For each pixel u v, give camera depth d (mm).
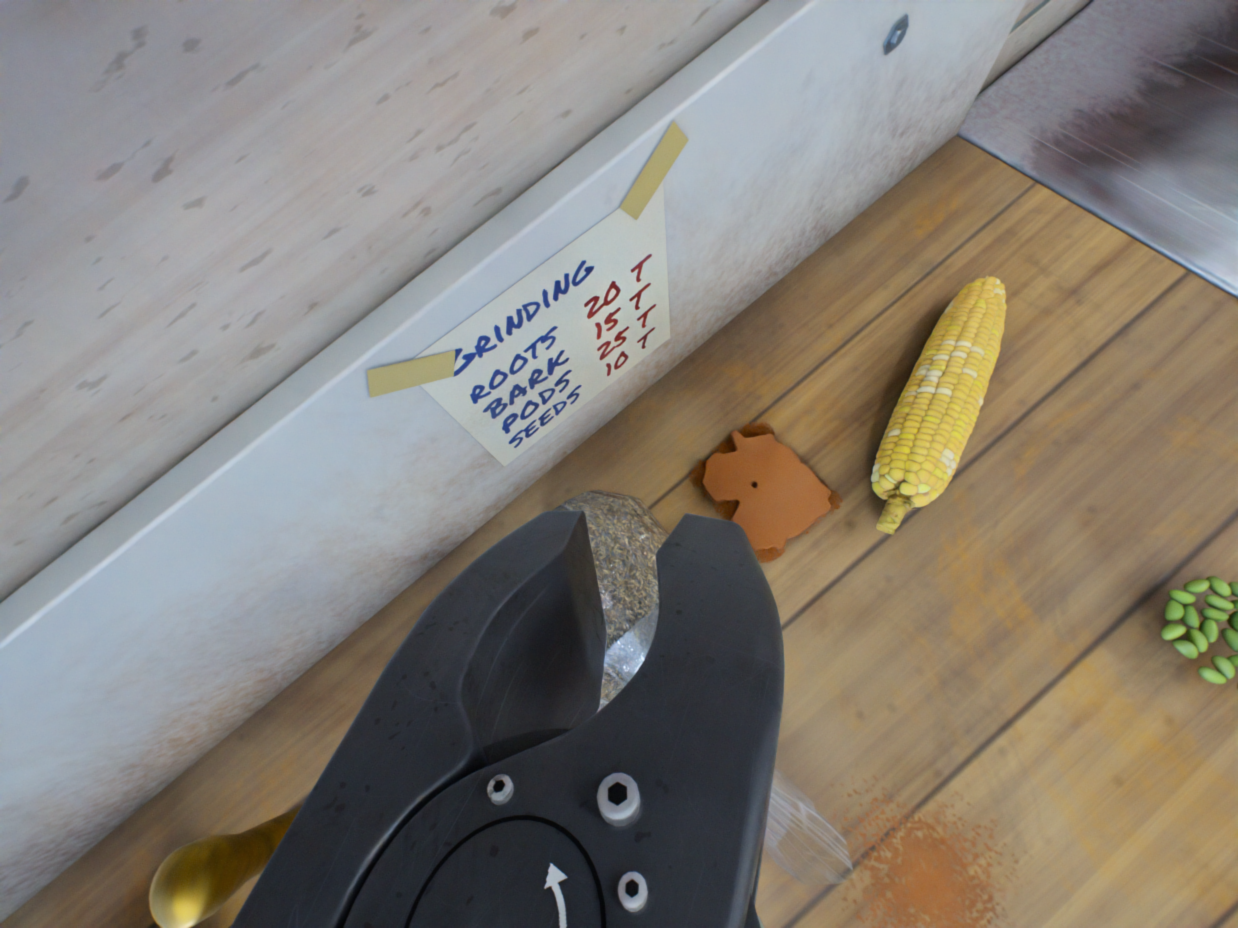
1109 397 335
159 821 363
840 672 316
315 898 64
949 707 301
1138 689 287
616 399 372
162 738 315
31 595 194
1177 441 320
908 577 325
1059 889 269
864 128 313
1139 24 413
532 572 116
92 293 146
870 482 346
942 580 321
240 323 178
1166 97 390
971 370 310
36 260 133
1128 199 372
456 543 379
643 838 66
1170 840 267
